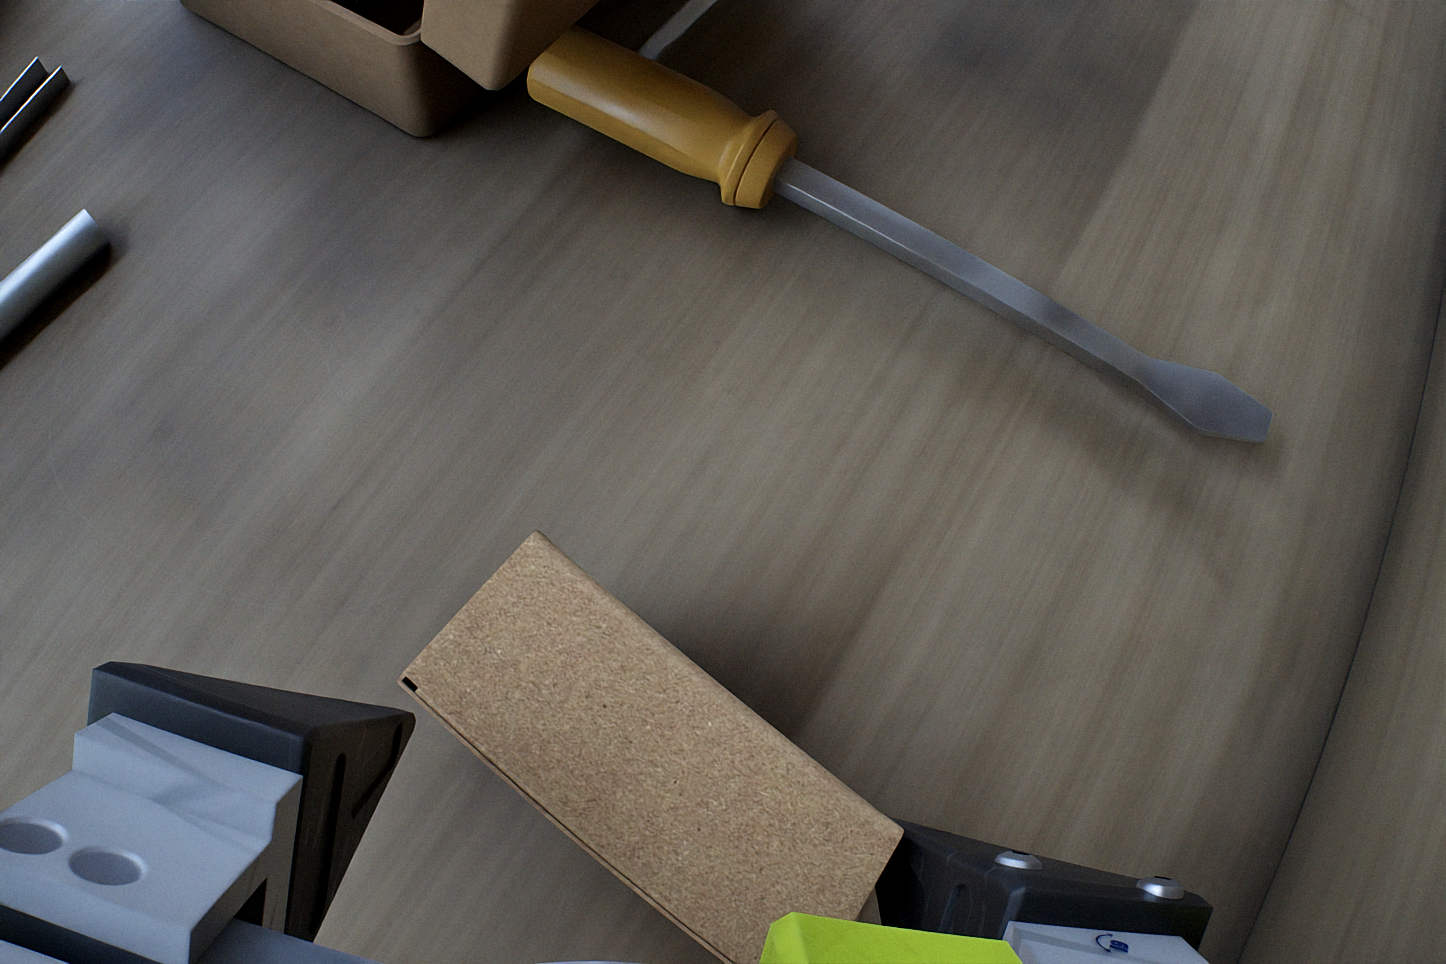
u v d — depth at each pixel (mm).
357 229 235
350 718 114
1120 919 98
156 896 67
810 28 277
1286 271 267
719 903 124
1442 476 225
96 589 194
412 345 225
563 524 214
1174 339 252
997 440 234
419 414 219
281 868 87
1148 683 215
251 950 70
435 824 187
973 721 208
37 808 72
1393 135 300
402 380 221
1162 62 293
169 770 82
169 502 204
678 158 236
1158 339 251
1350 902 169
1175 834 203
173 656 192
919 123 268
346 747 106
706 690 135
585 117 240
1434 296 274
